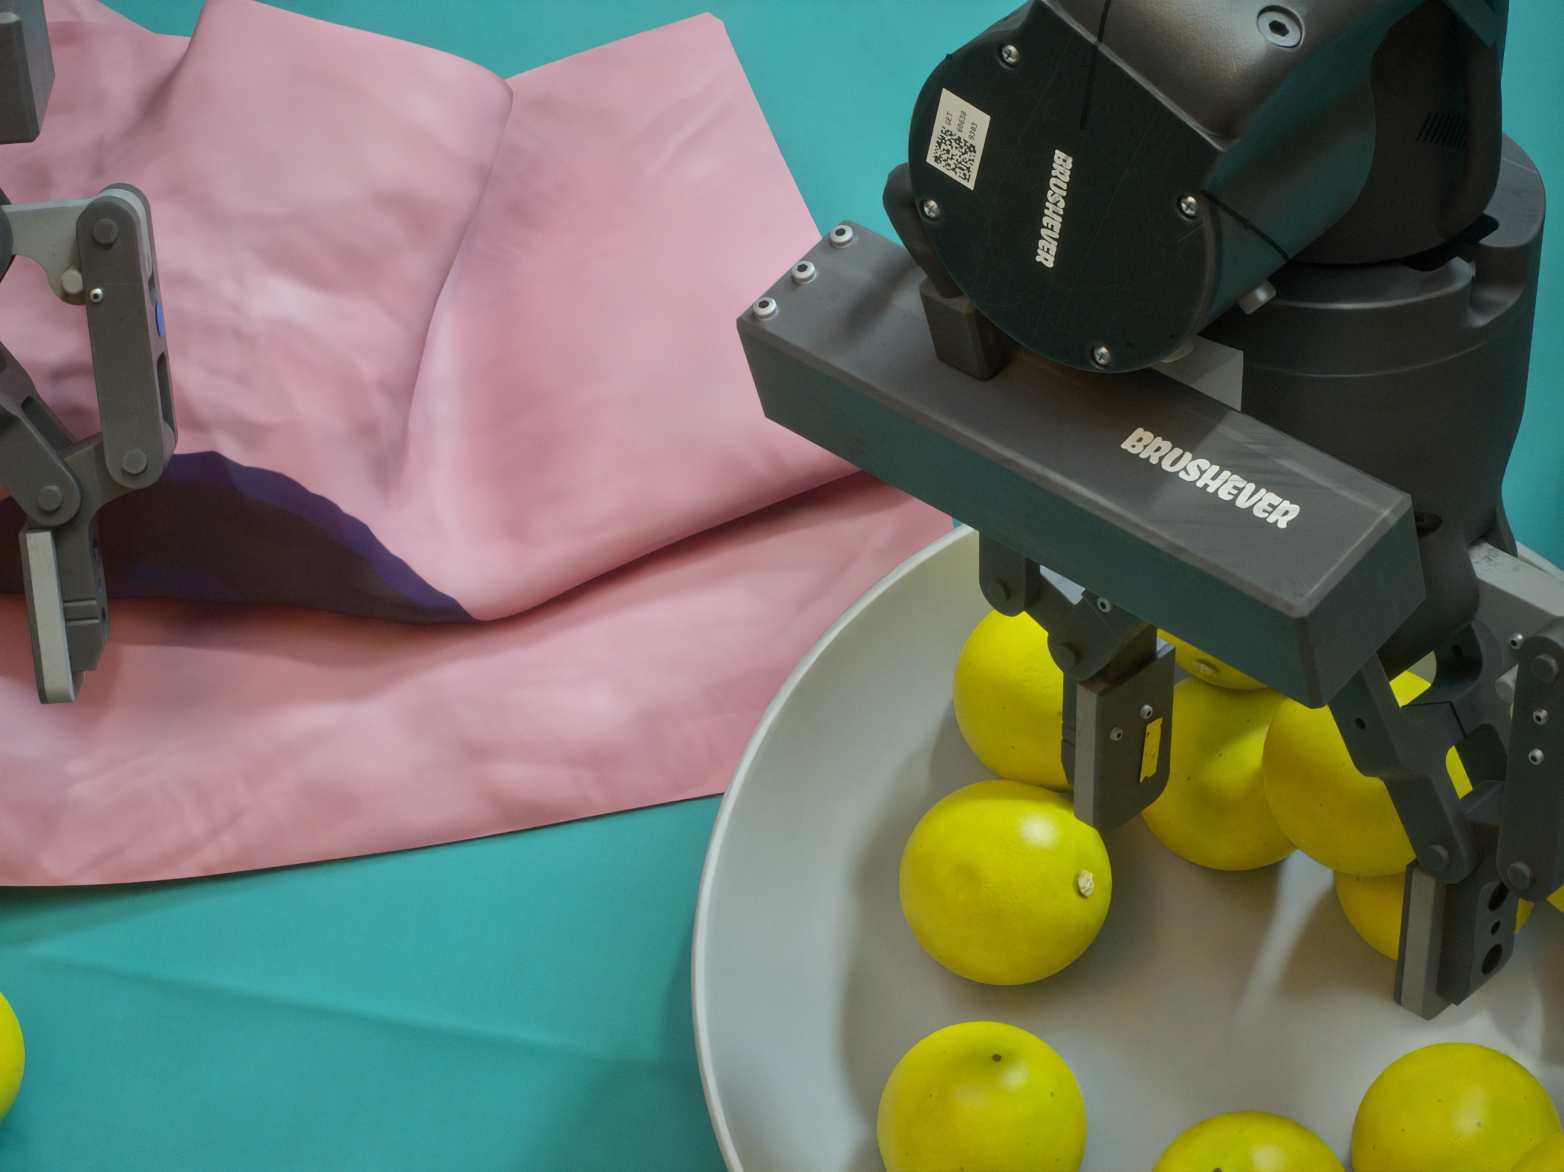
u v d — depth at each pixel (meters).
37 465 0.852
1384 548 0.660
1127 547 0.674
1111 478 0.676
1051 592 0.818
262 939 0.926
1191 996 0.914
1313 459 0.670
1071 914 0.880
